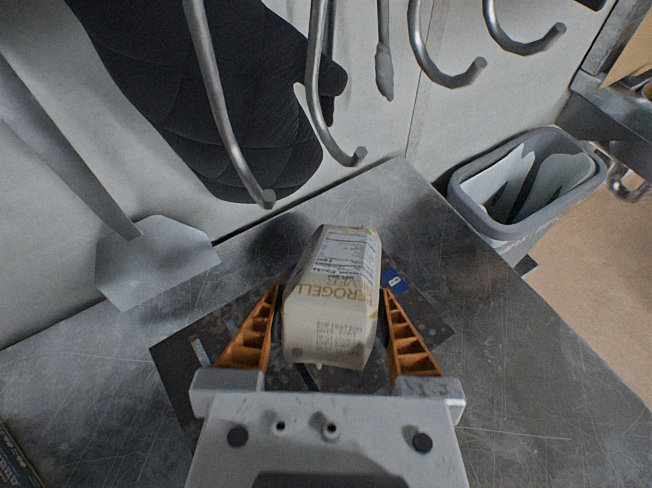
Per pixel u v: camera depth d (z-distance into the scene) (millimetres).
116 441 379
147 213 426
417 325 377
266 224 511
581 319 1370
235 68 276
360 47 415
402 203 525
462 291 456
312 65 166
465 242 491
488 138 741
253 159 351
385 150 584
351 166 177
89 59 288
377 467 108
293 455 109
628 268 1472
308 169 417
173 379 354
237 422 116
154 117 281
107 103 318
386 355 418
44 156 276
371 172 555
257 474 98
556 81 718
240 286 464
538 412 386
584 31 640
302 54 303
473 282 462
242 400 122
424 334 372
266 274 472
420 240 494
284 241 496
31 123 257
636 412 385
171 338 374
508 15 507
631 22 629
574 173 769
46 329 441
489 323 435
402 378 146
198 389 137
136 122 343
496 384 401
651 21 320
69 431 384
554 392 396
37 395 402
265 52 285
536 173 850
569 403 390
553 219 786
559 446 371
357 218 513
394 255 483
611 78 363
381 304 186
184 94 264
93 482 361
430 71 176
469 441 374
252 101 302
